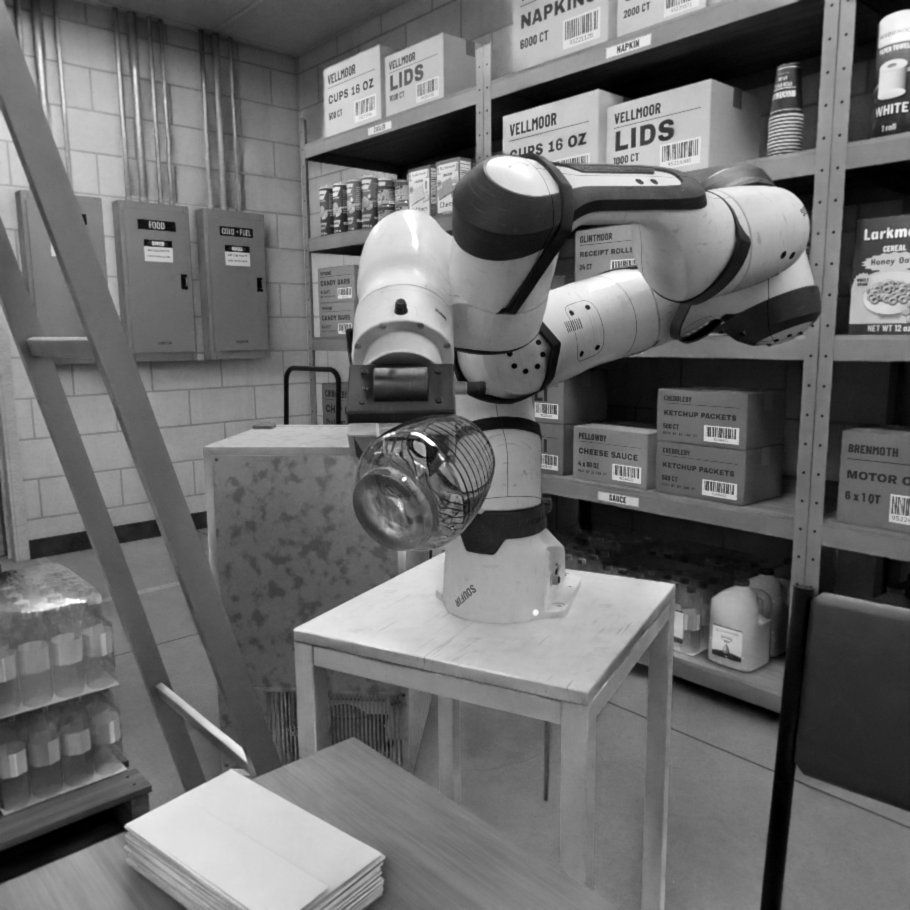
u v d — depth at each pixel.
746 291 0.915
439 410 0.609
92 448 4.135
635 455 2.493
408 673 0.895
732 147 2.271
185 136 4.282
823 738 0.827
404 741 1.931
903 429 2.011
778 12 2.143
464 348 0.745
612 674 0.871
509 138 2.737
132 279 4.071
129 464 4.273
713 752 2.106
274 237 4.699
